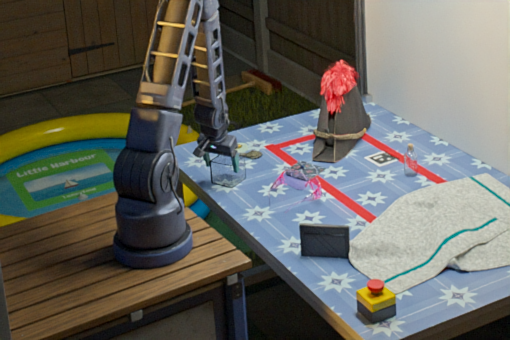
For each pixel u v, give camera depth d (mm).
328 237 2489
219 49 2693
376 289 2220
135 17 6237
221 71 2728
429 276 2386
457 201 2750
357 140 3161
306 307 3608
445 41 3054
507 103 2837
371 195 2823
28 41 5935
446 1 3012
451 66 3050
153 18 6299
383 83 3427
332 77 3107
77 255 2440
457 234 2511
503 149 2892
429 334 2201
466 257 2450
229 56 6440
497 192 2788
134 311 2226
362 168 2998
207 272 2328
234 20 6465
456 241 2481
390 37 3333
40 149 4841
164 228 2356
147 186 2314
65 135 4846
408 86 3288
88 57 6144
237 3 6326
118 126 4849
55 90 6004
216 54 6496
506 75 2819
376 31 3407
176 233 2384
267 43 6043
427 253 2478
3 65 5893
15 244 2510
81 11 6058
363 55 3493
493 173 2914
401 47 3284
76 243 2510
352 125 3131
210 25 2619
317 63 5542
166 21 2456
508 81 2815
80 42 6097
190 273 2328
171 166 2367
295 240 2600
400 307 2276
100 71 6205
